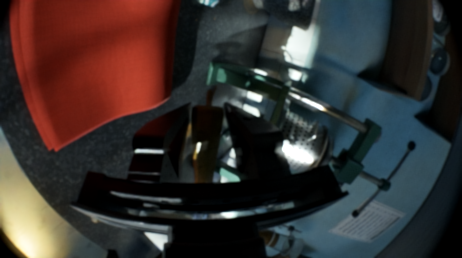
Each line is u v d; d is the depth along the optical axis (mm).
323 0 272
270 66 426
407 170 243
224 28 209
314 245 561
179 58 160
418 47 85
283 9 202
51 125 53
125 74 97
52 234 79
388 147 291
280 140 77
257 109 495
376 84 239
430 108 149
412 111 209
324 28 309
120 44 78
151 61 108
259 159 74
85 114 80
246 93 480
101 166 111
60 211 62
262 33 378
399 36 145
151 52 103
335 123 384
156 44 103
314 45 345
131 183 59
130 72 99
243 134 92
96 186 51
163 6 86
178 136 114
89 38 58
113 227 139
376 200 340
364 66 283
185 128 120
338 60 323
